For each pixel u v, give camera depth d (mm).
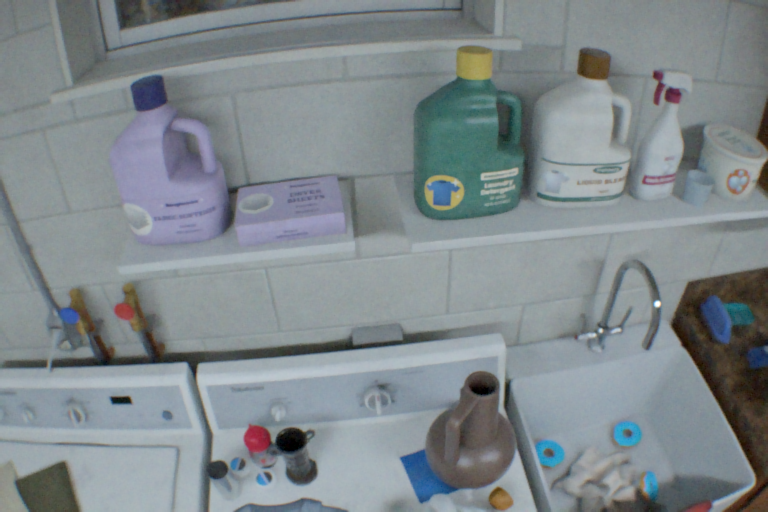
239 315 1205
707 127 988
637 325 1433
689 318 1382
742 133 981
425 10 959
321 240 872
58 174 907
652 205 943
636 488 1325
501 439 986
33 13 695
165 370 1089
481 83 787
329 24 945
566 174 881
